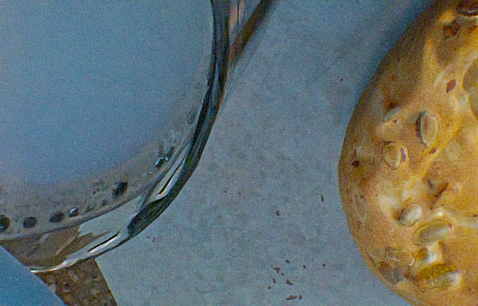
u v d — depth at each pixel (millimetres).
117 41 164
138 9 161
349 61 289
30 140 176
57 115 172
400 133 264
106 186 172
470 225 274
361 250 281
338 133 298
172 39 161
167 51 162
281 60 295
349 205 275
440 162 266
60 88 170
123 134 170
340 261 314
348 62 289
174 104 166
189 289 333
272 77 297
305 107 298
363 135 269
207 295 332
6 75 172
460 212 272
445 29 257
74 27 165
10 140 177
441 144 263
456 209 271
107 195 171
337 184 305
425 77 257
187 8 159
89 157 174
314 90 295
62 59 168
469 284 273
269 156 307
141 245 332
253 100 302
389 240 272
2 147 178
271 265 321
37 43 168
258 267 323
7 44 170
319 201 308
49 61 169
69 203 175
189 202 321
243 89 301
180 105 165
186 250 328
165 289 336
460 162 265
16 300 87
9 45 170
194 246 327
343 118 296
